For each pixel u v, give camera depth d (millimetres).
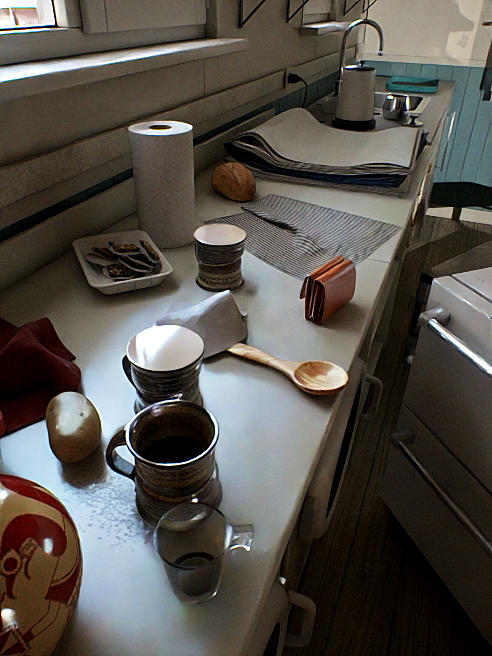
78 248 987
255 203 1307
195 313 763
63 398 603
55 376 657
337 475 1363
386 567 1449
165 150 960
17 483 394
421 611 1346
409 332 2181
